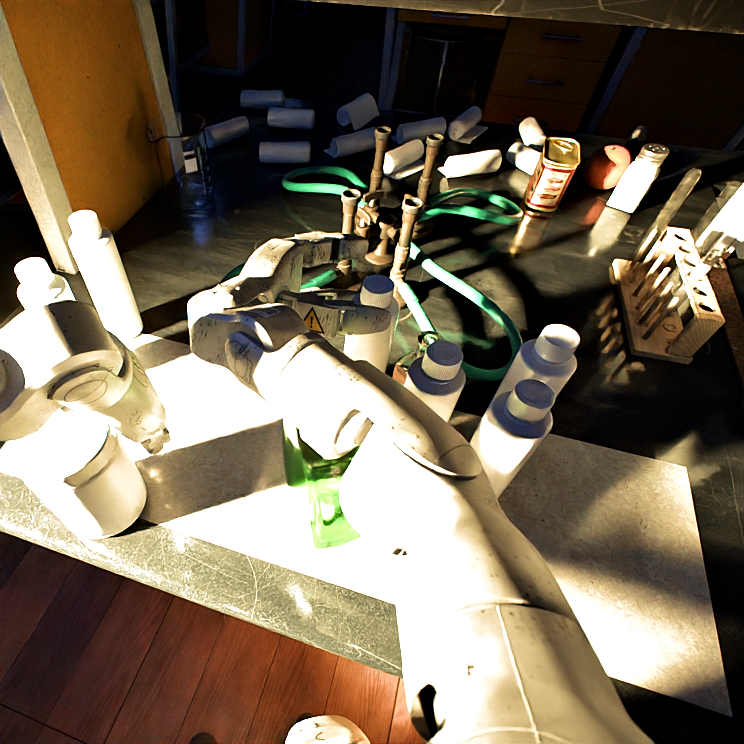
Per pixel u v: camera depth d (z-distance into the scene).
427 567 0.186
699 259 0.624
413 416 0.257
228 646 1.155
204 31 3.203
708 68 1.824
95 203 0.747
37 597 1.228
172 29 2.386
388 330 0.465
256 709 1.077
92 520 0.432
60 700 1.088
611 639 0.412
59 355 0.256
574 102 2.008
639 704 0.383
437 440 0.245
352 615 0.426
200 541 0.469
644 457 0.523
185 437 0.544
